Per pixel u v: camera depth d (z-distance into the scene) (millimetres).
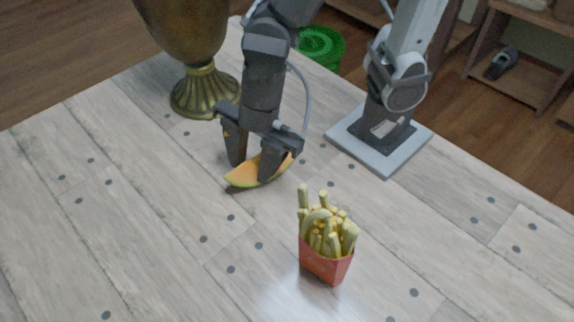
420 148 647
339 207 583
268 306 491
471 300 490
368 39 2292
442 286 503
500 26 1916
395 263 524
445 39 1787
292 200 592
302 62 811
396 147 632
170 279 517
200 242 551
